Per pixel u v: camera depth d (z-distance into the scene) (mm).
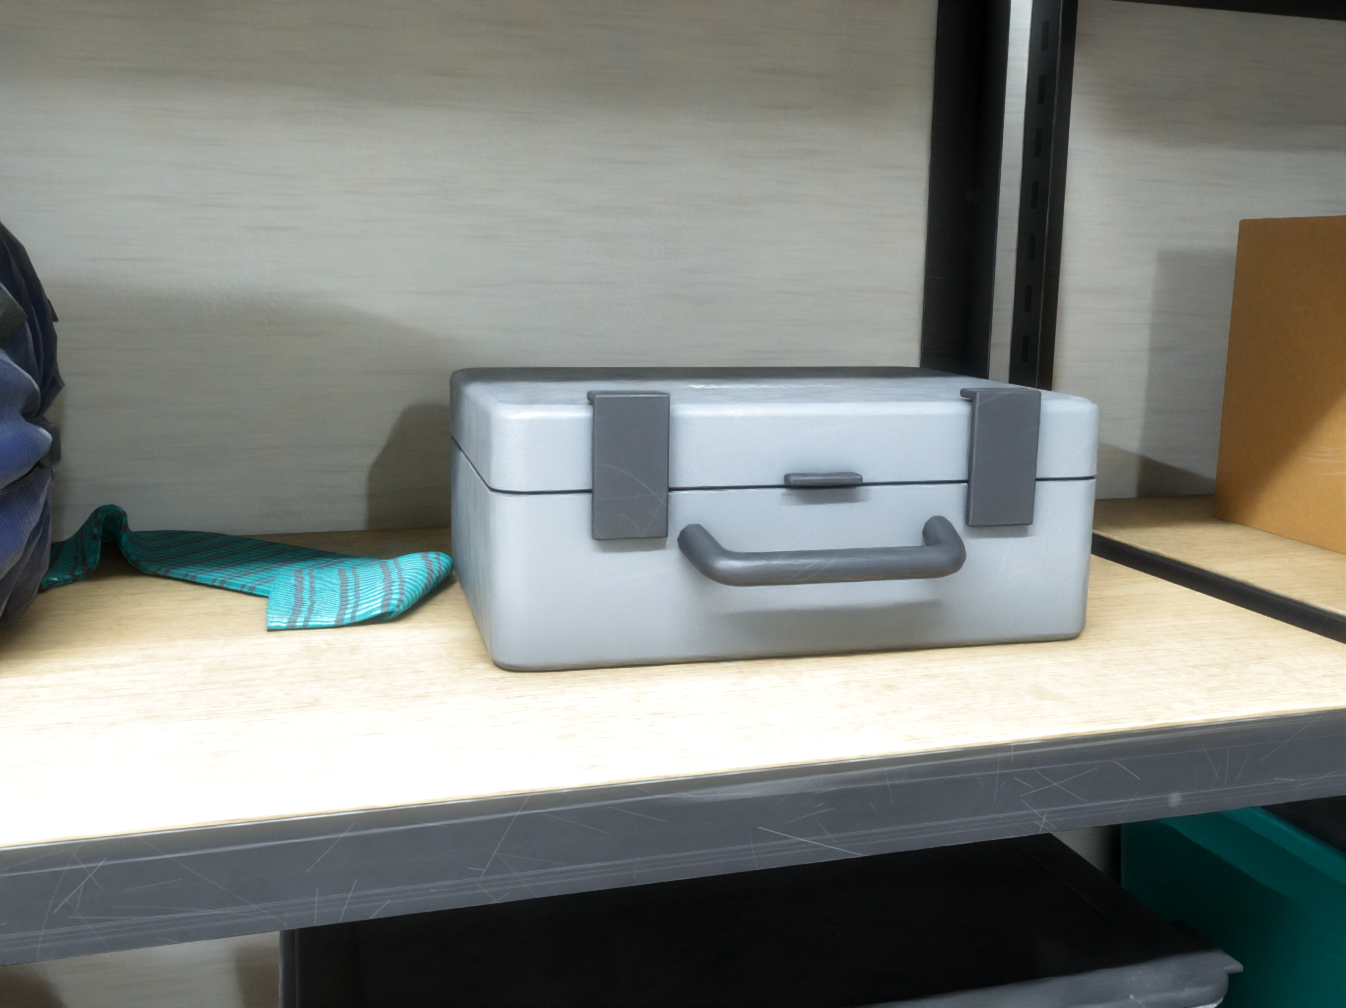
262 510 889
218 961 934
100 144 821
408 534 891
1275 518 941
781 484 607
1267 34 1057
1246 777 564
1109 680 601
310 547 846
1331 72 1081
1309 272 902
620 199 925
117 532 770
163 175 835
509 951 662
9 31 796
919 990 633
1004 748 524
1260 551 885
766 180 954
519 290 915
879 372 790
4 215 813
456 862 464
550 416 576
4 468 544
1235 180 1072
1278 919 874
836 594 624
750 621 616
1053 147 973
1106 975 646
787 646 622
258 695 560
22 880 421
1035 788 532
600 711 548
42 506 584
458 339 908
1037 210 993
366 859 454
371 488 908
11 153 808
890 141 977
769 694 573
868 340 1000
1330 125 1090
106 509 764
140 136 827
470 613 696
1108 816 546
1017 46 994
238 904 443
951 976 646
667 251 941
